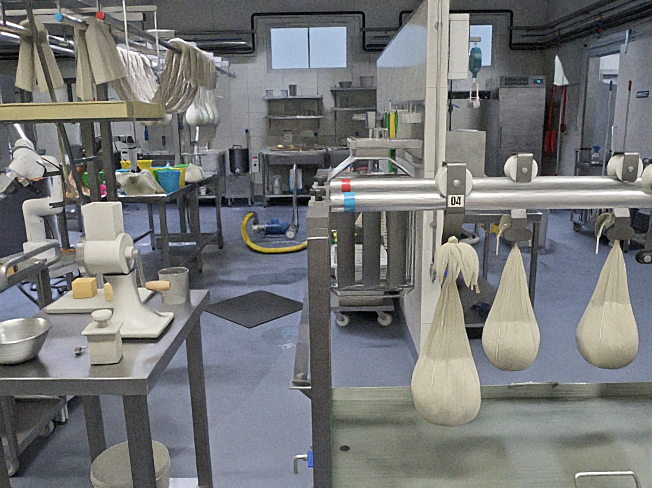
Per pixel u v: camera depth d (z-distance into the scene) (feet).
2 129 29.781
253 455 7.393
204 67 15.401
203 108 19.075
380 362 10.190
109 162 12.039
